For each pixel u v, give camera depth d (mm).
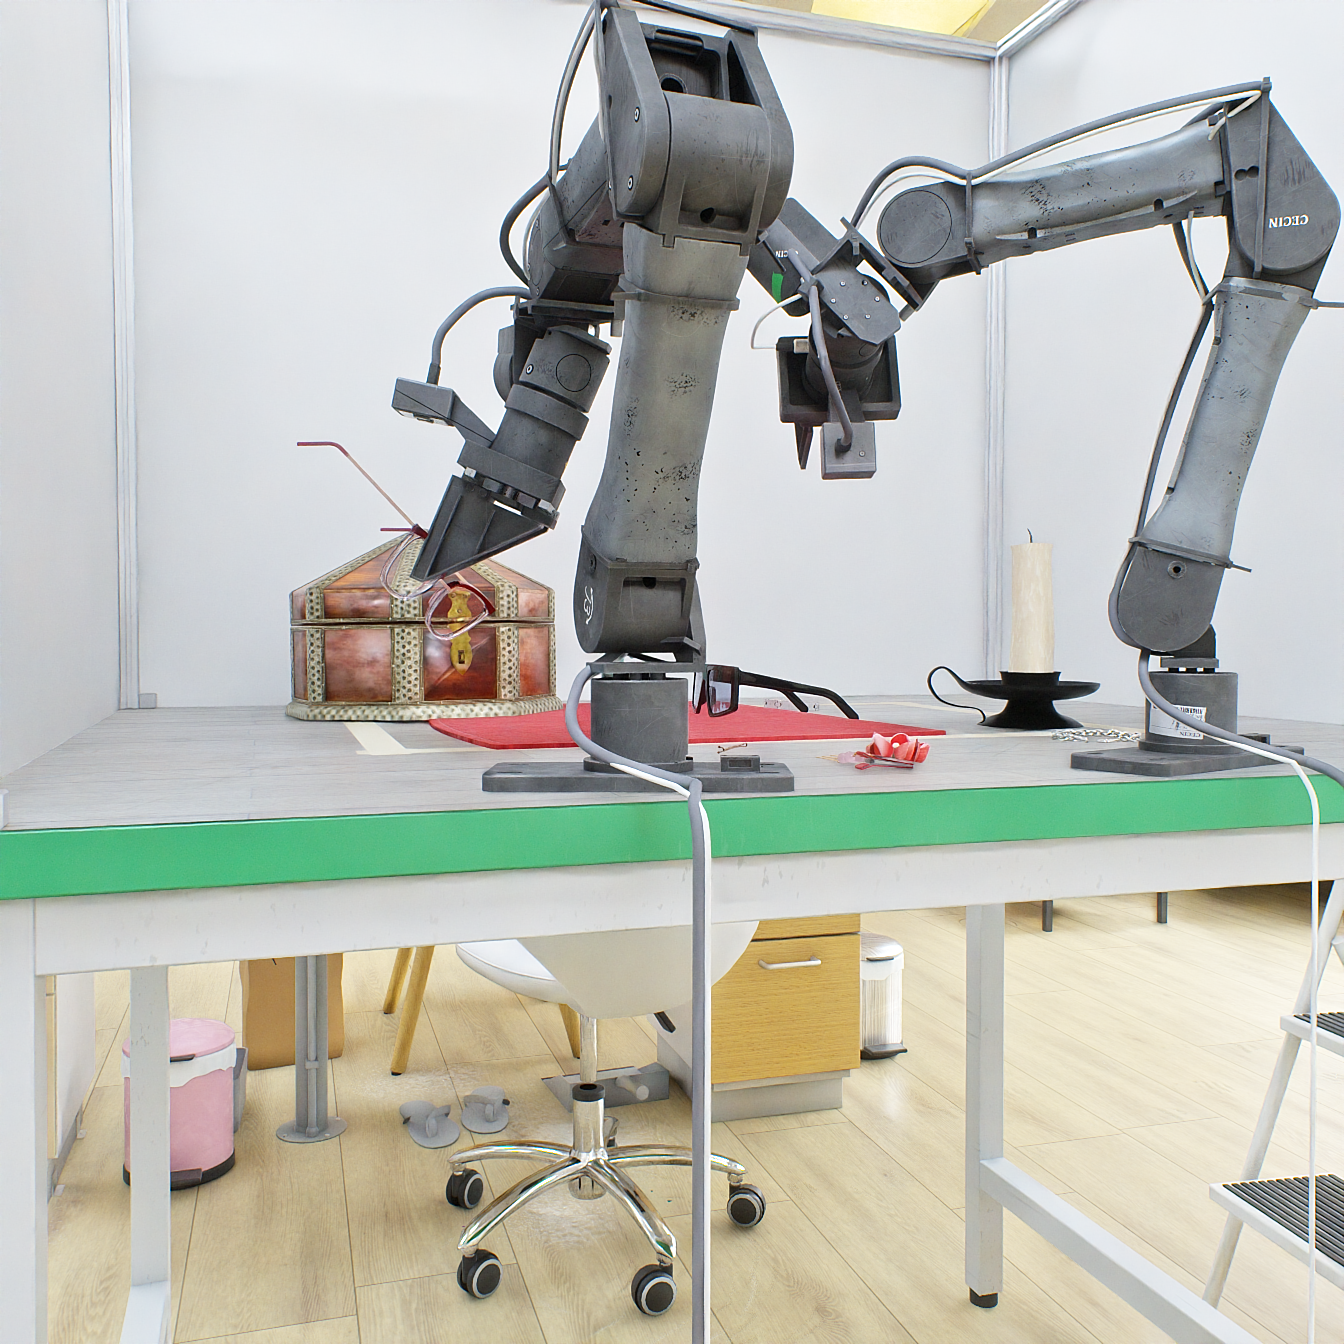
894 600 1867
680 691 779
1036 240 941
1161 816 828
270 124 1583
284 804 708
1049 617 1273
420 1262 2024
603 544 763
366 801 720
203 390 1568
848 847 759
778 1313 1875
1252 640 1424
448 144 1650
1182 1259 2042
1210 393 891
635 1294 1864
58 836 627
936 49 1852
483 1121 2583
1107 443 1662
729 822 736
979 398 1900
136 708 1537
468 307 942
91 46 1348
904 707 1583
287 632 1606
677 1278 1974
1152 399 1579
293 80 1590
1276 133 855
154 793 755
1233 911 4541
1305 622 1353
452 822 686
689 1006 2650
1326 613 1326
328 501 1617
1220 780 841
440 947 4003
